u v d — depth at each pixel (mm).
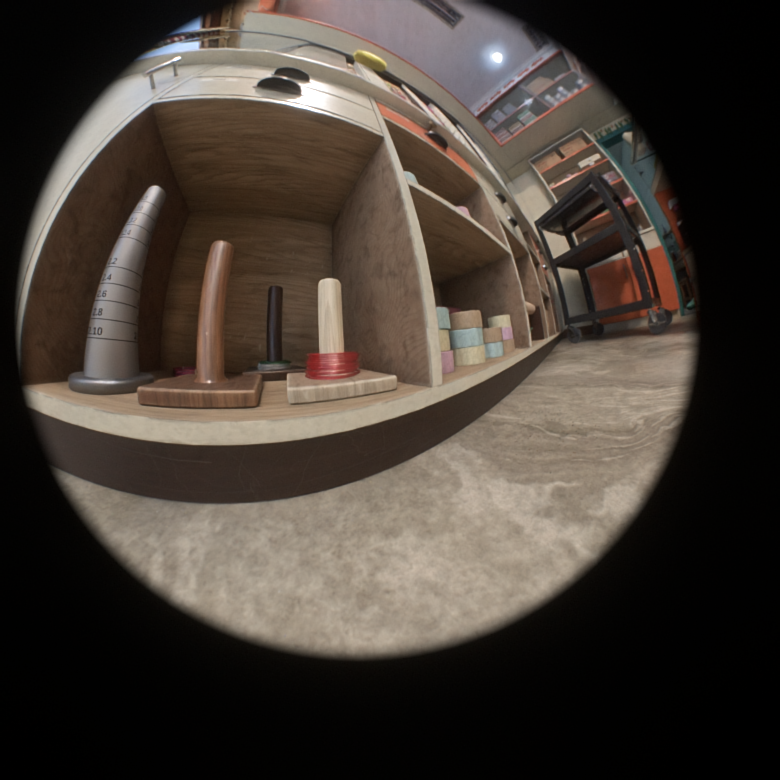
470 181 447
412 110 336
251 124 175
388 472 156
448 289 643
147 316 219
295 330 419
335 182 351
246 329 368
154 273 231
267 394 169
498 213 466
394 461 166
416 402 155
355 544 68
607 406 103
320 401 145
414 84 730
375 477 150
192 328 310
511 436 165
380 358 257
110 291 85
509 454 132
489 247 390
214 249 156
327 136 232
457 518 77
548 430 139
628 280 503
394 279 230
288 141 230
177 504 62
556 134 675
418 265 189
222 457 100
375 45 410
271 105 152
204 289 148
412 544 63
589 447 71
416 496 113
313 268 467
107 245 99
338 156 281
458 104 837
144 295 206
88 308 79
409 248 202
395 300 228
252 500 99
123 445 55
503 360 259
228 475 97
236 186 304
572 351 544
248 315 375
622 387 110
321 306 209
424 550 56
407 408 149
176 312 295
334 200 411
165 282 277
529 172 1331
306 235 475
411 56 700
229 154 219
